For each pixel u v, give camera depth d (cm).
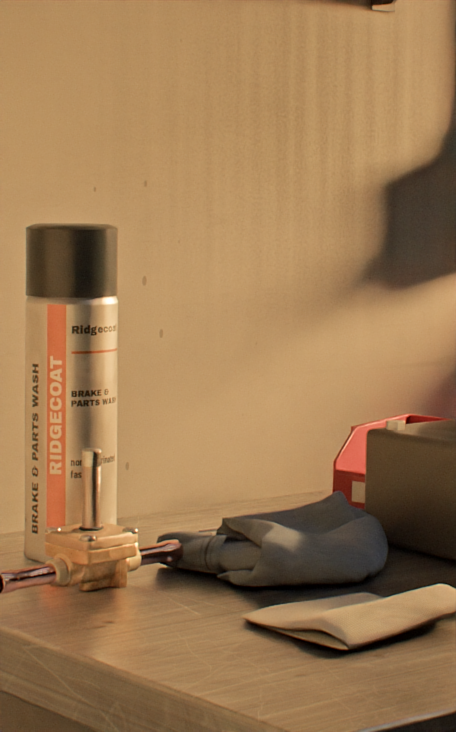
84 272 128.0
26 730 116.7
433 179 170.4
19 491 143.3
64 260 127.7
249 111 156.0
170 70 150.4
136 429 150.2
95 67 145.7
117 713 101.8
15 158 141.4
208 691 97.5
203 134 153.0
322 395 163.0
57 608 115.8
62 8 143.4
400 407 169.3
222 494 156.3
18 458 143.1
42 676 107.6
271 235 158.3
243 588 122.0
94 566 120.0
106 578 121.5
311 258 161.3
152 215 150.1
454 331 173.3
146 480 151.1
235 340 156.3
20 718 117.2
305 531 131.8
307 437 162.2
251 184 156.5
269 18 156.8
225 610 115.7
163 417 151.9
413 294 169.6
